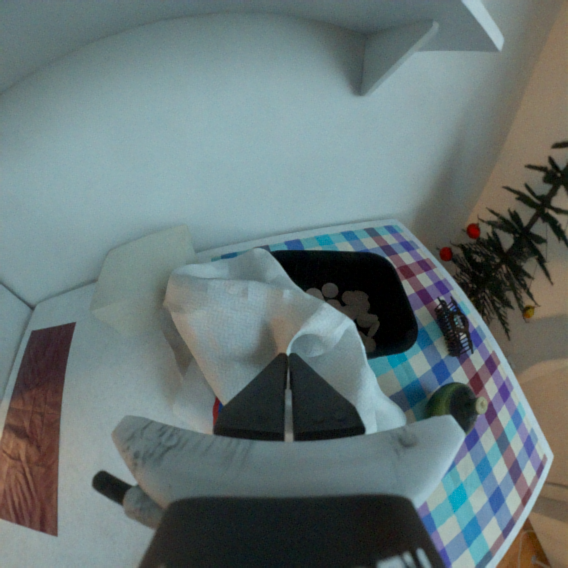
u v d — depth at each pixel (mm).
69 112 96
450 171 403
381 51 133
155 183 251
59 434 99
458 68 155
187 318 129
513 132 269
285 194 353
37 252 195
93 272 308
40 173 121
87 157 160
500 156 372
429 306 282
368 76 183
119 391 179
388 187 405
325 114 248
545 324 299
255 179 312
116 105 131
